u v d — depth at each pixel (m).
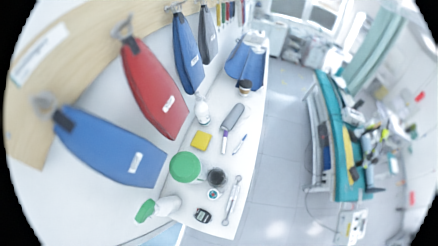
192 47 0.335
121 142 0.176
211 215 0.412
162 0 0.189
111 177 0.150
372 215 0.623
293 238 0.817
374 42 0.602
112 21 0.112
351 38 1.425
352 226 0.345
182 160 0.362
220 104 0.740
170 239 0.832
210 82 0.816
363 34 1.121
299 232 0.848
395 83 1.356
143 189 0.342
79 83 0.099
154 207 0.268
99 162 0.127
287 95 1.966
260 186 1.208
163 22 0.235
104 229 0.139
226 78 0.877
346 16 1.234
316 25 1.931
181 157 0.367
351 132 0.830
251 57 1.012
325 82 1.269
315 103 1.602
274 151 1.433
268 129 1.605
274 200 1.108
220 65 0.927
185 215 0.410
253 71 0.918
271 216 1.007
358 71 1.059
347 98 1.045
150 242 0.763
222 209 0.433
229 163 0.549
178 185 0.485
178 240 0.836
